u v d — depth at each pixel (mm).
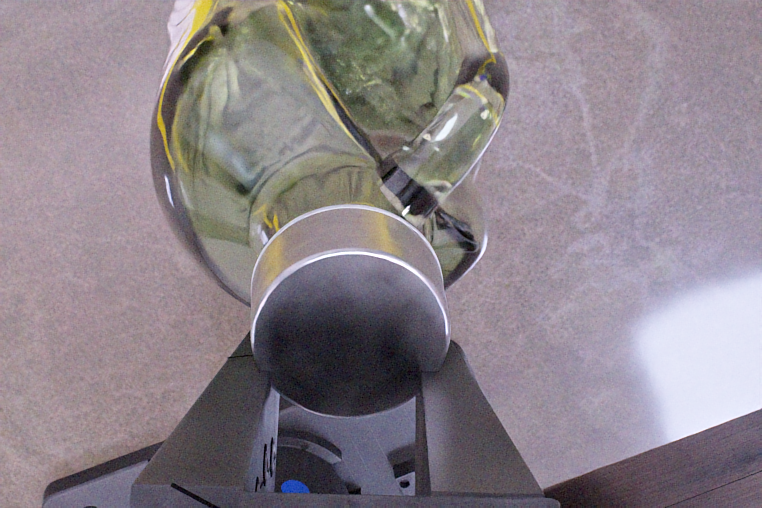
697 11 533
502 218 570
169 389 600
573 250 579
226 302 582
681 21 535
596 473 1745
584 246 578
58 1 518
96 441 611
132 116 542
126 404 603
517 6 529
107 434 609
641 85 546
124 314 582
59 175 551
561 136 555
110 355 591
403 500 242
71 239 565
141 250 569
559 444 624
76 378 595
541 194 566
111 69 532
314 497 243
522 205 568
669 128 556
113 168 551
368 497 243
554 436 622
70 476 617
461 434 275
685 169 564
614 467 1742
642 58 541
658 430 624
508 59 539
